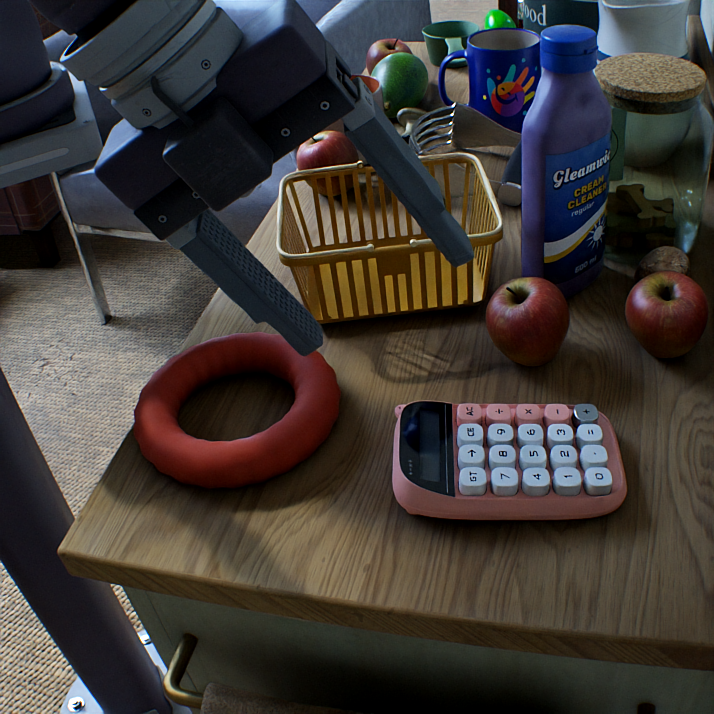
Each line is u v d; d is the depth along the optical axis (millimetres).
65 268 2353
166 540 526
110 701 1058
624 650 445
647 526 497
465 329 663
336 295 651
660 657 443
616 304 670
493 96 901
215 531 529
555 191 610
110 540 530
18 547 847
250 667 601
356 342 664
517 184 786
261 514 537
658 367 607
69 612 931
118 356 2004
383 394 614
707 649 429
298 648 563
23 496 813
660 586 463
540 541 498
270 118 352
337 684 586
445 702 567
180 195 373
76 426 1822
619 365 613
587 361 620
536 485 497
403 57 968
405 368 634
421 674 547
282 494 548
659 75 639
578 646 452
